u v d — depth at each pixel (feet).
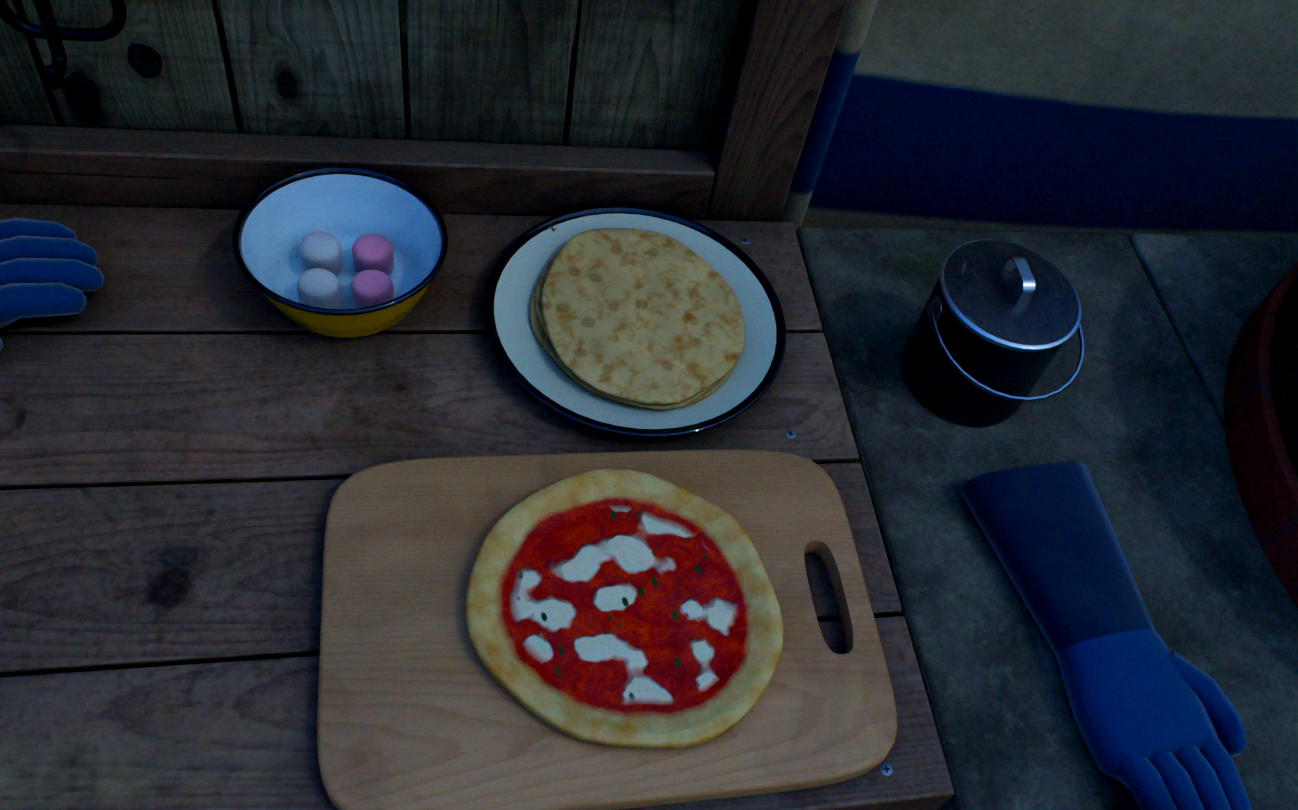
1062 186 4.112
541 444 2.636
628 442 2.685
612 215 3.046
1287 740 2.846
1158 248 3.911
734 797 2.228
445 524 2.401
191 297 2.697
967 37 3.541
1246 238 4.037
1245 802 2.592
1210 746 2.663
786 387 2.878
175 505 2.374
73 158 2.691
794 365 2.927
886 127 3.814
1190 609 3.029
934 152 3.921
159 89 2.692
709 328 2.821
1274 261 3.989
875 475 3.099
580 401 2.674
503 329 2.748
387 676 2.184
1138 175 4.111
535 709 2.156
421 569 2.330
